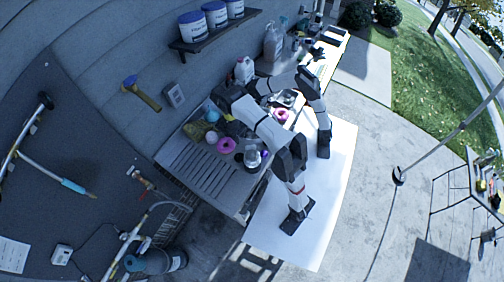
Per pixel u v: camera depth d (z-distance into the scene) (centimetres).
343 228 149.4
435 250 120.8
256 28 115.3
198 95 99.6
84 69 37.6
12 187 20.4
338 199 78.3
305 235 71.0
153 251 96.1
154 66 64.2
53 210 37.7
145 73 61.9
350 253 136.7
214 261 138.4
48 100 25.9
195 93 96.7
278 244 69.6
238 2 66.3
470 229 119.3
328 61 138.4
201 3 65.5
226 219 158.1
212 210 162.4
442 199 150.3
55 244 38.3
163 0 49.3
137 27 47.2
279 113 106.4
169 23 58.5
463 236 118.1
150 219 101.0
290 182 49.0
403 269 119.3
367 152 189.4
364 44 323.8
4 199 16.9
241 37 106.5
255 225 74.0
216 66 100.1
